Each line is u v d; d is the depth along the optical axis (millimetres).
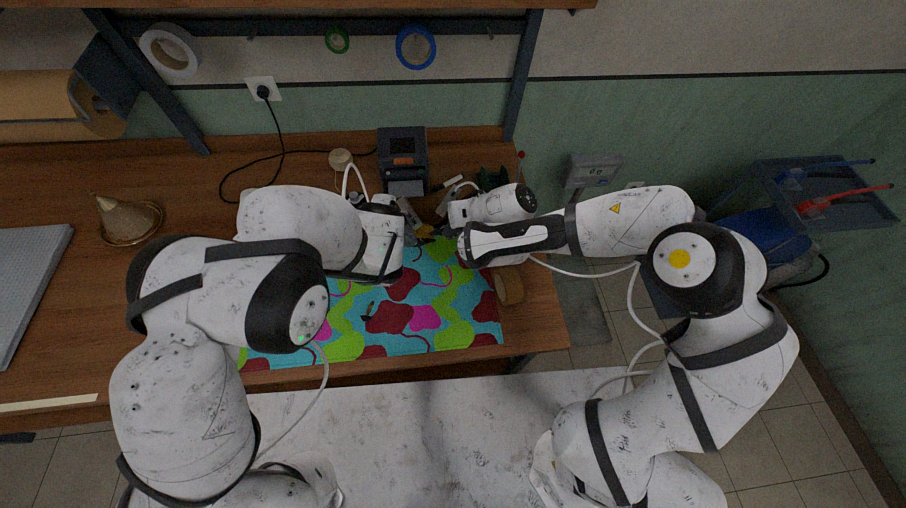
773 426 1744
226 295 343
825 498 1602
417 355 931
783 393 1828
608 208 554
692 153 1645
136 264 367
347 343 934
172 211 1107
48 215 1073
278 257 379
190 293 347
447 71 1129
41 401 823
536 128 1388
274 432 812
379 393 868
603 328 1862
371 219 725
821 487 1623
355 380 1543
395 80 1133
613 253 575
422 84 1158
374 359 919
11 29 881
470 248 695
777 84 1349
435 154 1302
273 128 1232
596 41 1105
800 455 1685
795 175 1321
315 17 923
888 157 1508
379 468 790
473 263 705
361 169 1243
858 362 1670
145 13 888
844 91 1426
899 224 1490
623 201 541
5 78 814
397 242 747
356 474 781
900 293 1504
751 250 429
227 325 346
